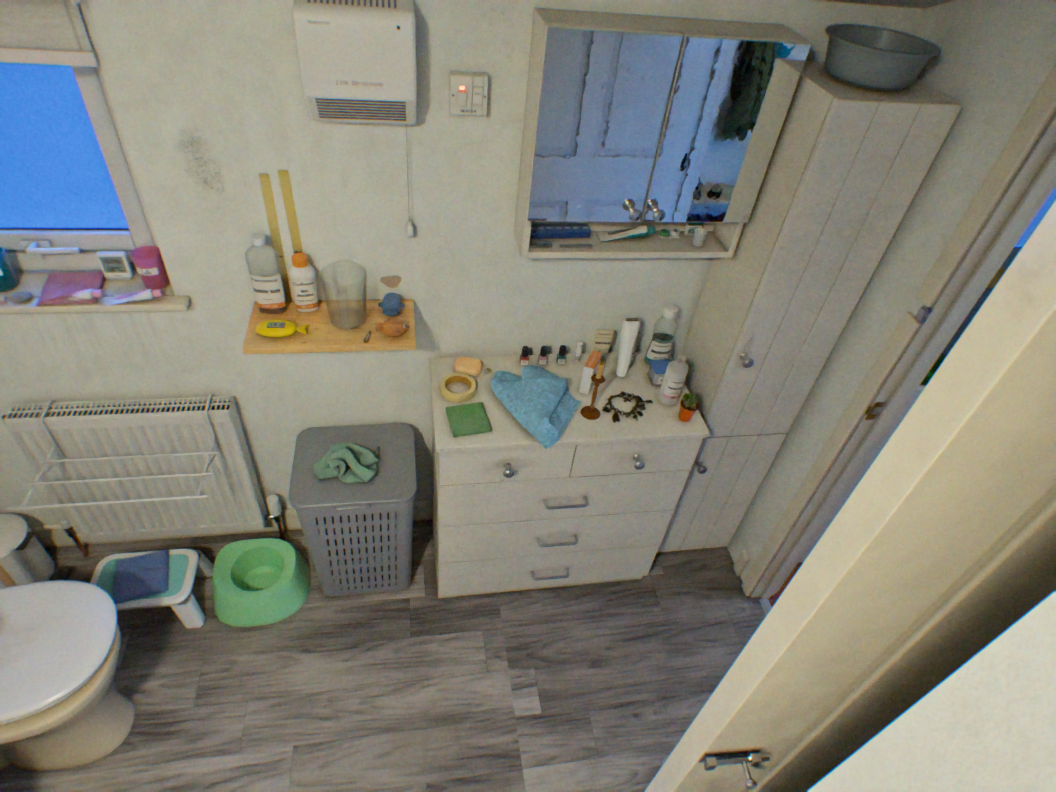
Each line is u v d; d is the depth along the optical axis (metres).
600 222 1.781
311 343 1.678
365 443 2.085
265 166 1.547
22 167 1.606
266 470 2.261
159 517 2.203
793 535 2.177
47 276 1.750
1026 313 0.345
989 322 0.368
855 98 1.369
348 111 1.414
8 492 2.141
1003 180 1.335
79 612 1.686
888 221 1.584
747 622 2.375
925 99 1.405
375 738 1.970
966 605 0.574
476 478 1.856
